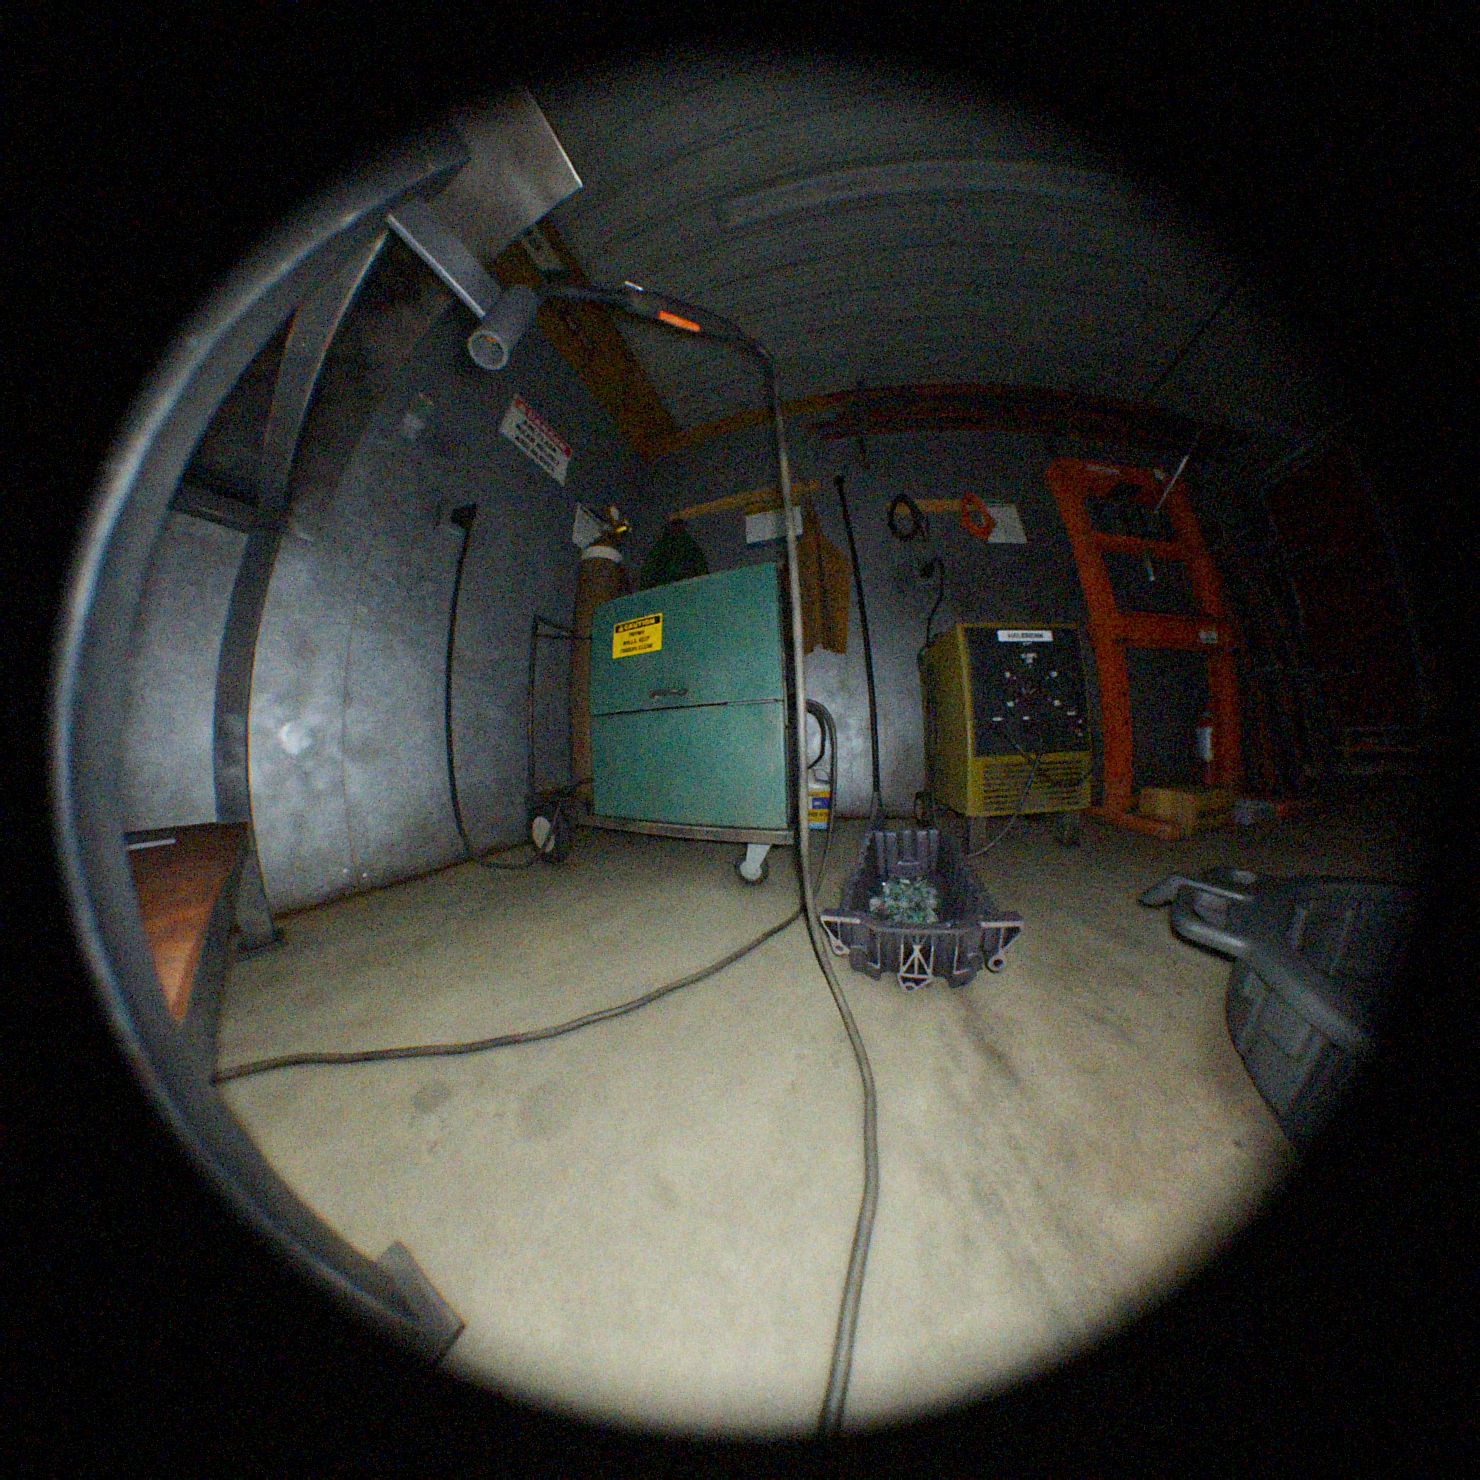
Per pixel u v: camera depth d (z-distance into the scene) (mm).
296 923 238
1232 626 533
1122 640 630
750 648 636
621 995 324
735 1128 160
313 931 244
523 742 943
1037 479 939
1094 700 914
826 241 612
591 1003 301
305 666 319
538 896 571
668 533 1437
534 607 969
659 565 1473
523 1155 107
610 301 153
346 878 375
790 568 316
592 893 616
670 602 695
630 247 606
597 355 989
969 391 792
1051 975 257
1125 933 265
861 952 357
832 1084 198
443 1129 101
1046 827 797
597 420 1122
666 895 630
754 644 634
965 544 1079
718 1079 211
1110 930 285
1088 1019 175
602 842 993
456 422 516
